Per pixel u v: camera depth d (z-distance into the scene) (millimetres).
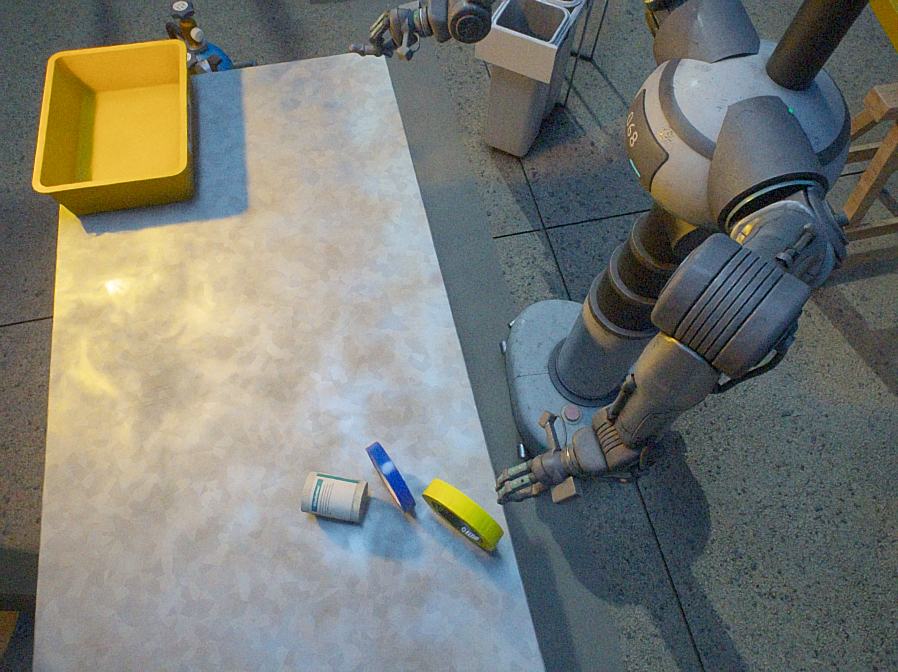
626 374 1421
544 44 1577
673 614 1443
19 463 1573
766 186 618
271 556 791
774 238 504
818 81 669
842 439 1639
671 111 682
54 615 757
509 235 1920
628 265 980
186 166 965
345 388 894
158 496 822
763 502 1562
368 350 922
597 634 1422
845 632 1433
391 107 1140
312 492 775
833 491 1577
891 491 1580
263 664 737
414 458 851
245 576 780
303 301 956
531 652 748
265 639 749
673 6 758
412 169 1076
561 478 660
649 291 987
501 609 768
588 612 1442
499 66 1738
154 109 1123
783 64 636
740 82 658
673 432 1639
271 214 1028
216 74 1170
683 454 1613
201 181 1056
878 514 1554
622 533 1522
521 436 1455
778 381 1709
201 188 1050
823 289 1844
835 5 567
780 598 1463
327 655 743
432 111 2135
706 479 1585
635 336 1089
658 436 579
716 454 1615
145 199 1009
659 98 698
